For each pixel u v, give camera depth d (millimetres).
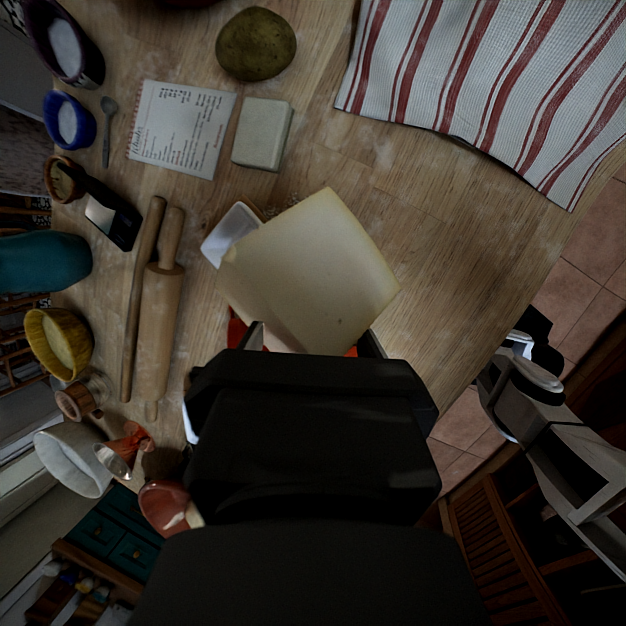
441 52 203
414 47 210
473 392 1224
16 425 1587
